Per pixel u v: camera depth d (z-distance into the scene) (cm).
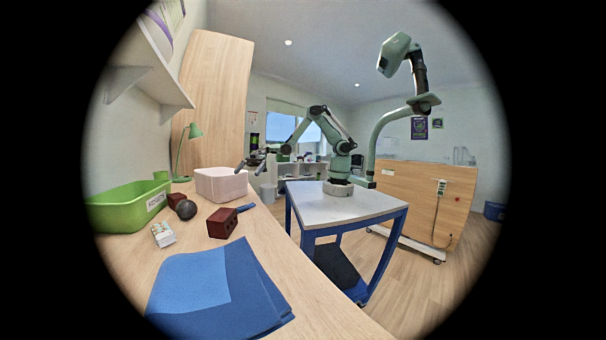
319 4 75.2
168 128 62.5
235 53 80.5
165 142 60.0
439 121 167.6
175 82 33.6
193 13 46.0
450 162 154.6
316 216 31.0
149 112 39.3
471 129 114.2
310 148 845.8
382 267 38.3
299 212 33.1
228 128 89.4
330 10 81.0
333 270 50.5
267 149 51.6
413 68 15.7
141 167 36.3
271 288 12.7
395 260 74.9
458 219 49.3
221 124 85.9
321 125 48.5
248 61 88.2
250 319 7.9
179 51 51.8
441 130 166.5
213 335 5.2
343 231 29.5
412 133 223.4
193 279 11.0
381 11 67.3
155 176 37.8
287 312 9.6
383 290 51.7
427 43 80.9
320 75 219.9
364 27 94.4
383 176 110.4
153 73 24.1
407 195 88.5
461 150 134.6
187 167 74.8
